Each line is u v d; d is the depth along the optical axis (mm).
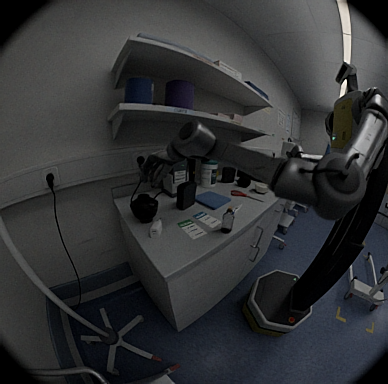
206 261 449
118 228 770
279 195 237
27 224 359
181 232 484
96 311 708
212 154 354
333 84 1055
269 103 894
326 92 1421
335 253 452
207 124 864
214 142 348
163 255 379
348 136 288
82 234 614
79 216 582
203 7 411
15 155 250
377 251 997
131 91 406
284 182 213
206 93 838
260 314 650
